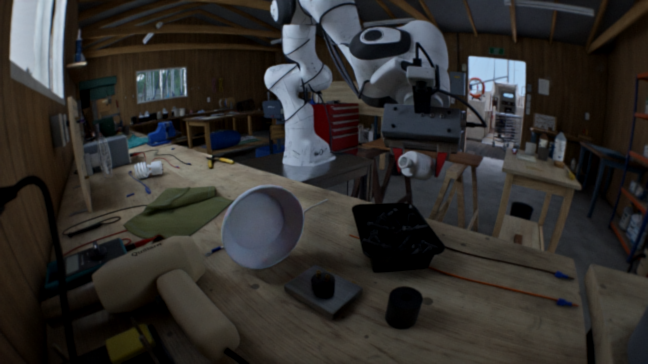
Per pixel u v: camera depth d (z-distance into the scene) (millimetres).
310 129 1010
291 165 1022
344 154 1182
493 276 316
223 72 6656
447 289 307
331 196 625
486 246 392
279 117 2944
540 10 2565
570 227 1948
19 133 258
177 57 5515
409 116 364
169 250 284
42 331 161
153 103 5371
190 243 309
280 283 336
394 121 370
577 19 2220
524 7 2712
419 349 223
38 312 174
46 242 315
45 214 359
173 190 638
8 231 165
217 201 589
